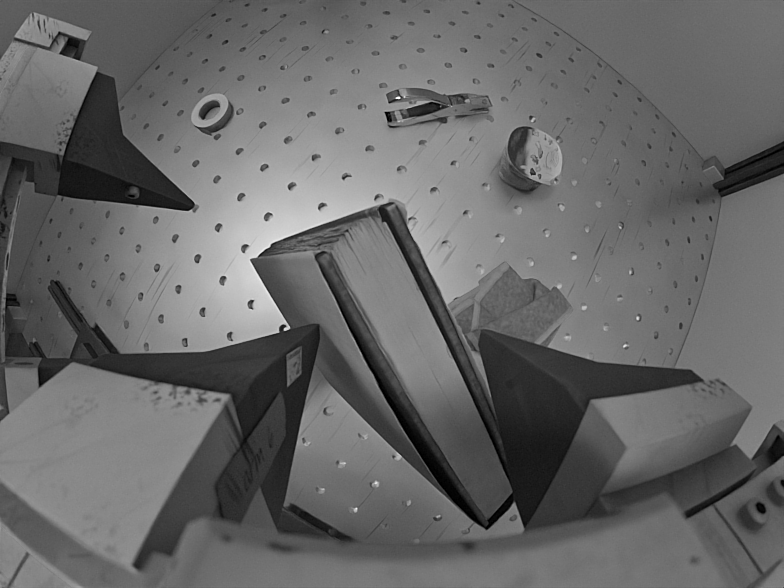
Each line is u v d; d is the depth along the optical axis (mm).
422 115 403
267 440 53
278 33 412
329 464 364
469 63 419
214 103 385
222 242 381
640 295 402
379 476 366
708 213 425
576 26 412
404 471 368
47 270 361
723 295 352
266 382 55
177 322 369
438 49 419
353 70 413
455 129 407
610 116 426
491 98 415
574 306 395
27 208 316
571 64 432
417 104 408
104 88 69
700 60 283
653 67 371
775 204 276
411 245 77
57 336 354
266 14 415
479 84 416
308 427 367
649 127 431
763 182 313
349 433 369
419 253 78
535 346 79
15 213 56
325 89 405
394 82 410
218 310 374
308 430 367
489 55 423
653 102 434
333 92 413
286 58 407
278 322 376
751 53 190
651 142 428
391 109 406
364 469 366
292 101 401
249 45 408
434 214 395
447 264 391
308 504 358
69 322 338
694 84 329
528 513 54
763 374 221
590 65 436
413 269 80
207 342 370
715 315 354
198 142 390
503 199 402
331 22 417
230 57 405
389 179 397
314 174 393
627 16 322
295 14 417
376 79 409
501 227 398
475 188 401
